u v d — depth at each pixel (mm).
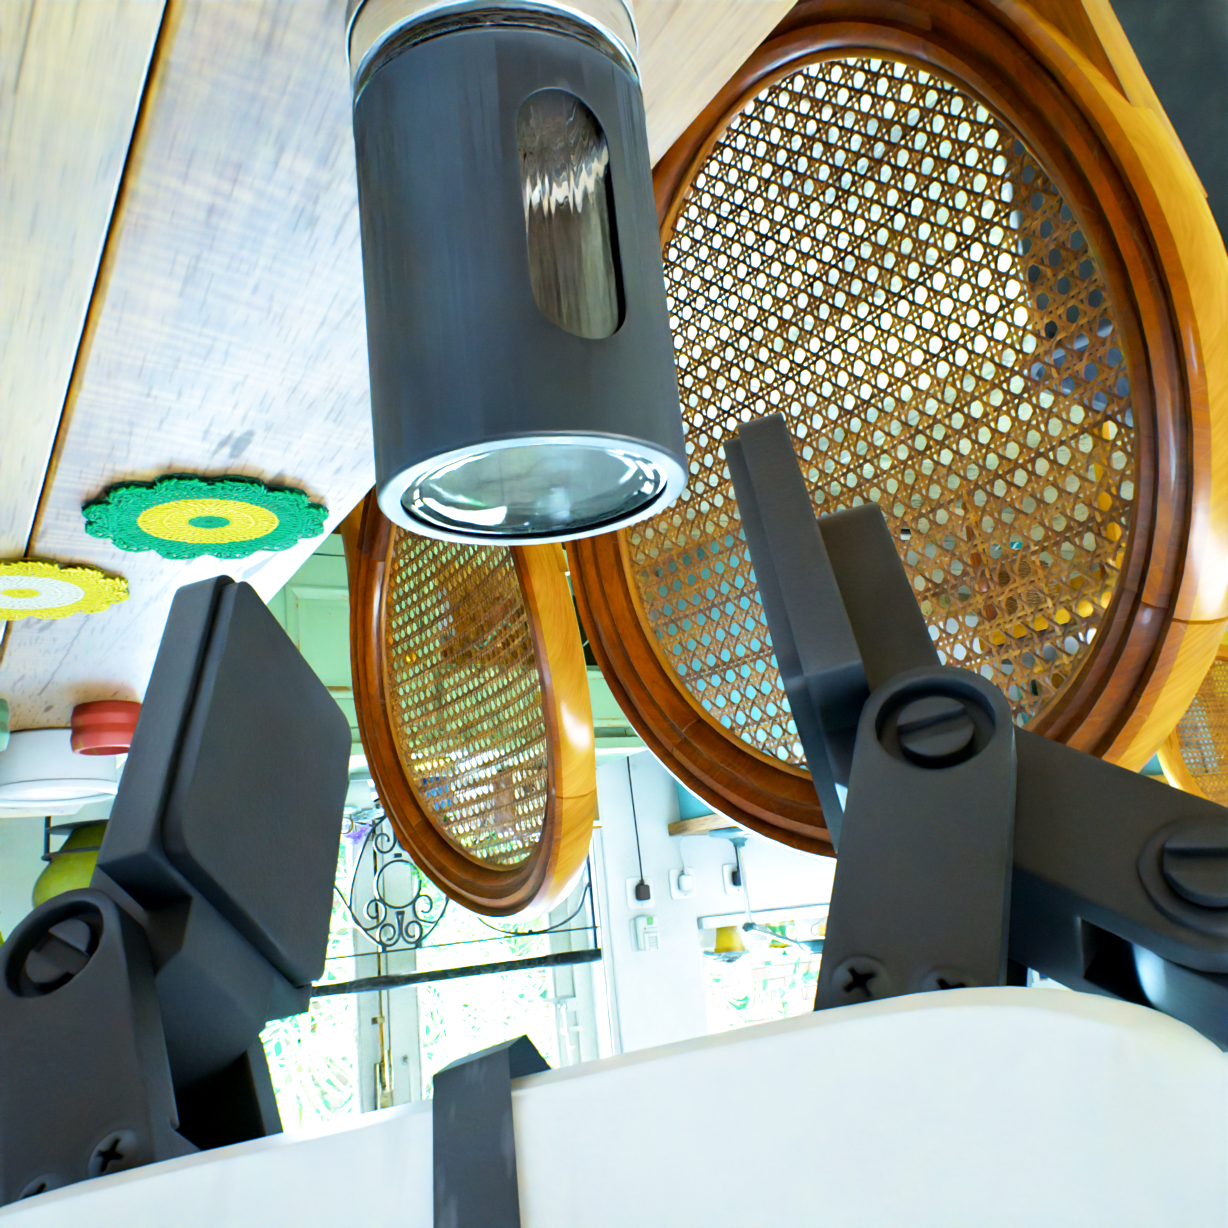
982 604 548
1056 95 460
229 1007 116
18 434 429
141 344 376
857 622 114
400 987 2870
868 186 1708
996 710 96
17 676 756
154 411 421
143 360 386
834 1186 67
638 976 3154
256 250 333
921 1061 71
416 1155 76
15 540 530
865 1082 71
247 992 119
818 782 113
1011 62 477
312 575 2608
